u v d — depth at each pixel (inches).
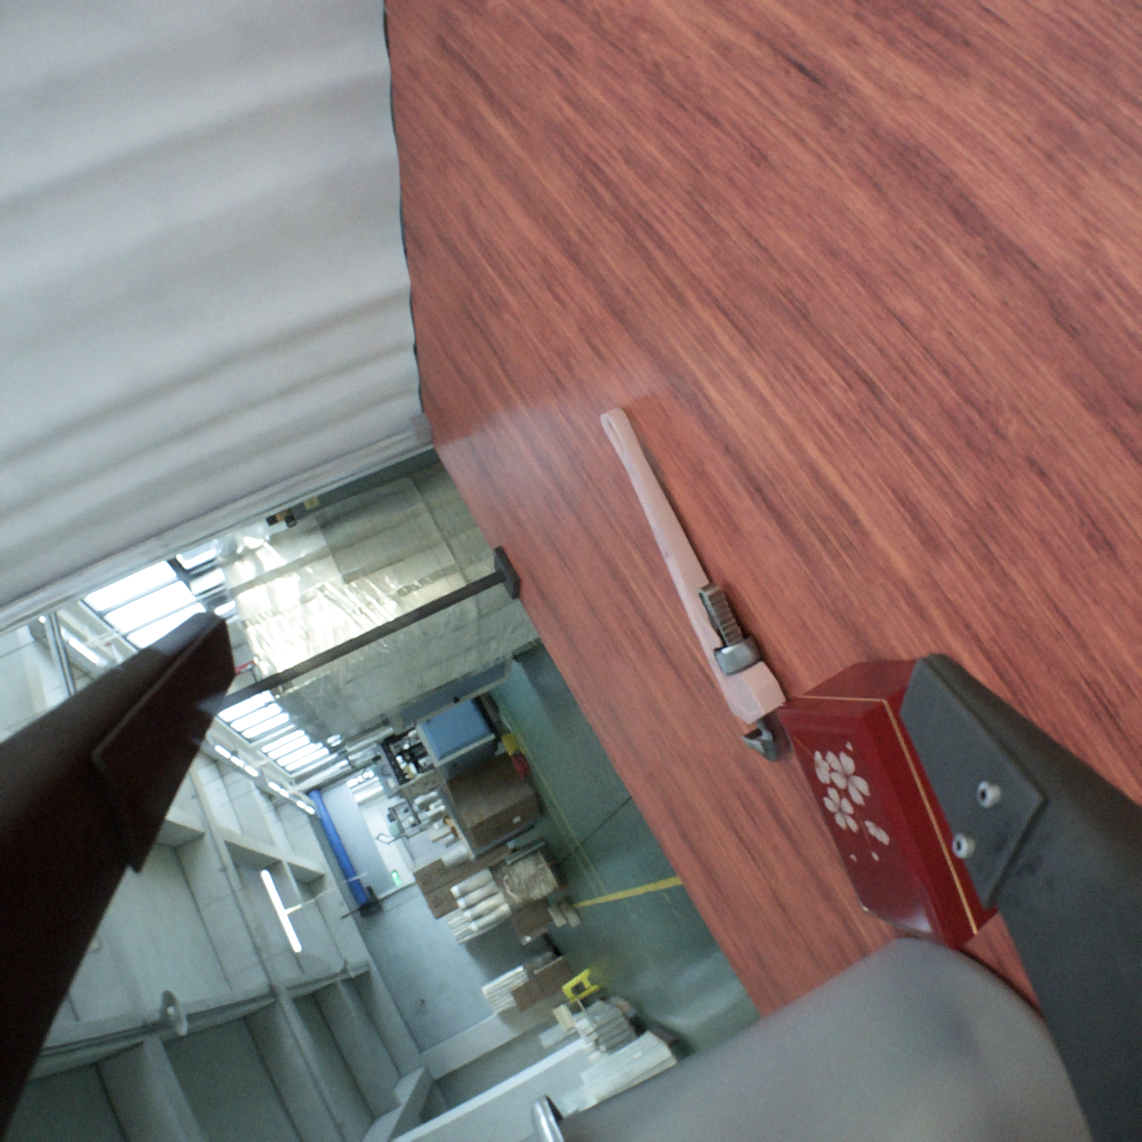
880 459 13.11
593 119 16.39
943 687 3.50
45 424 31.50
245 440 40.34
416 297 36.88
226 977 356.98
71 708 2.69
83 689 2.83
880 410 12.59
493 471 37.31
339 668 103.88
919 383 11.53
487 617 118.50
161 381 33.52
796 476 15.61
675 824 34.48
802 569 16.83
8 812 2.11
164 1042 255.71
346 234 33.02
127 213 26.05
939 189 9.56
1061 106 7.42
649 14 13.00
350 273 34.90
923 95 9.02
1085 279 8.22
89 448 34.50
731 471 17.84
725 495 18.55
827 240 11.94
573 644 37.32
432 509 114.93
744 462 17.17
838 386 13.30
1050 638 11.06
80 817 2.41
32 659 265.19
